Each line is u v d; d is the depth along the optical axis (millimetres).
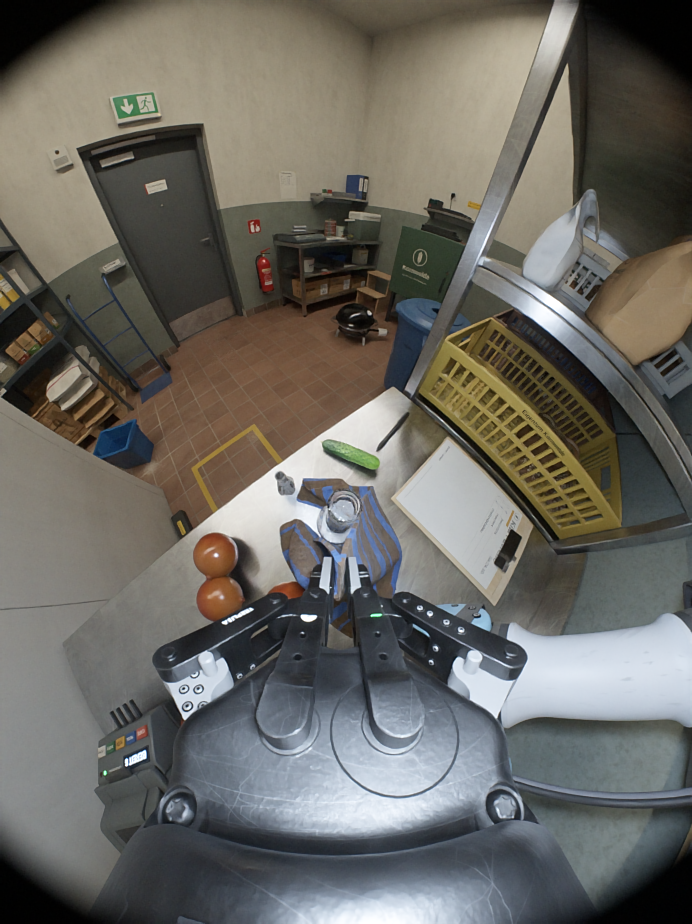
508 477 434
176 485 1197
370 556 203
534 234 760
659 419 101
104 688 138
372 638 52
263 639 70
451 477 394
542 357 426
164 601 252
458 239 1141
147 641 212
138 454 1104
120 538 568
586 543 262
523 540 342
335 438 418
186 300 1609
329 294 2184
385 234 1704
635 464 240
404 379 1404
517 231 840
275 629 71
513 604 287
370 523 250
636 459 242
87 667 145
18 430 240
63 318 677
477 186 741
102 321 985
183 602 258
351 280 2241
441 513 359
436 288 1518
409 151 750
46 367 755
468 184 770
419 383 444
